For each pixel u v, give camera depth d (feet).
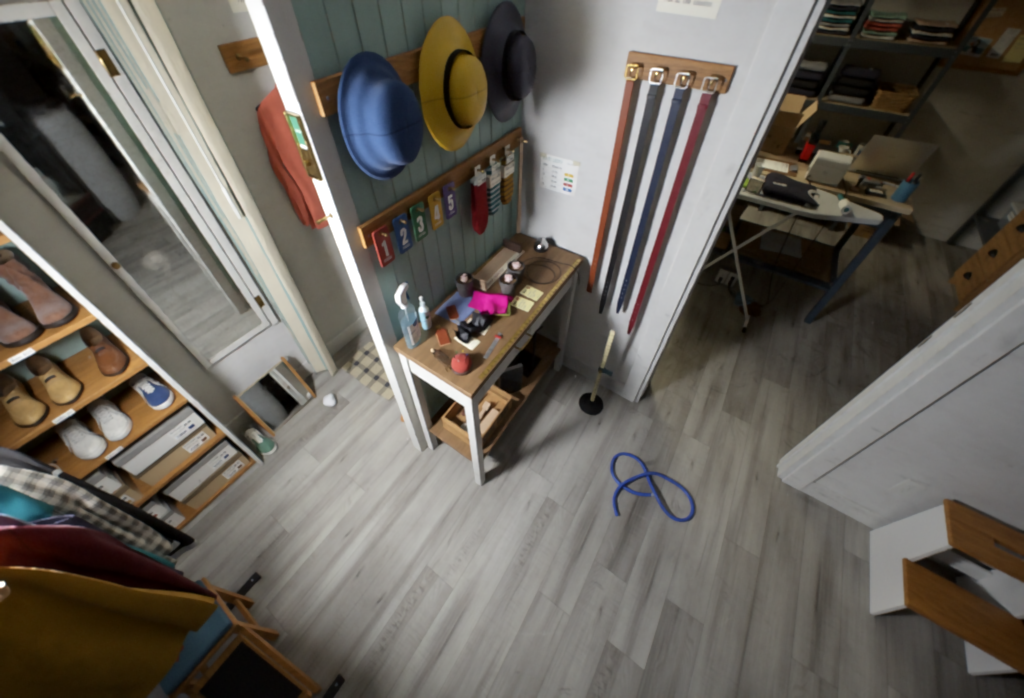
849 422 5.397
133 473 5.196
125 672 2.960
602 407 7.742
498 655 5.196
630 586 5.716
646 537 6.161
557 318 7.735
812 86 10.361
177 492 5.870
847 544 6.075
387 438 7.349
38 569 2.208
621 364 7.442
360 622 5.447
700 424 7.506
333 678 5.050
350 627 5.410
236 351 6.758
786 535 6.168
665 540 6.130
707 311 9.614
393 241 4.319
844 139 11.537
